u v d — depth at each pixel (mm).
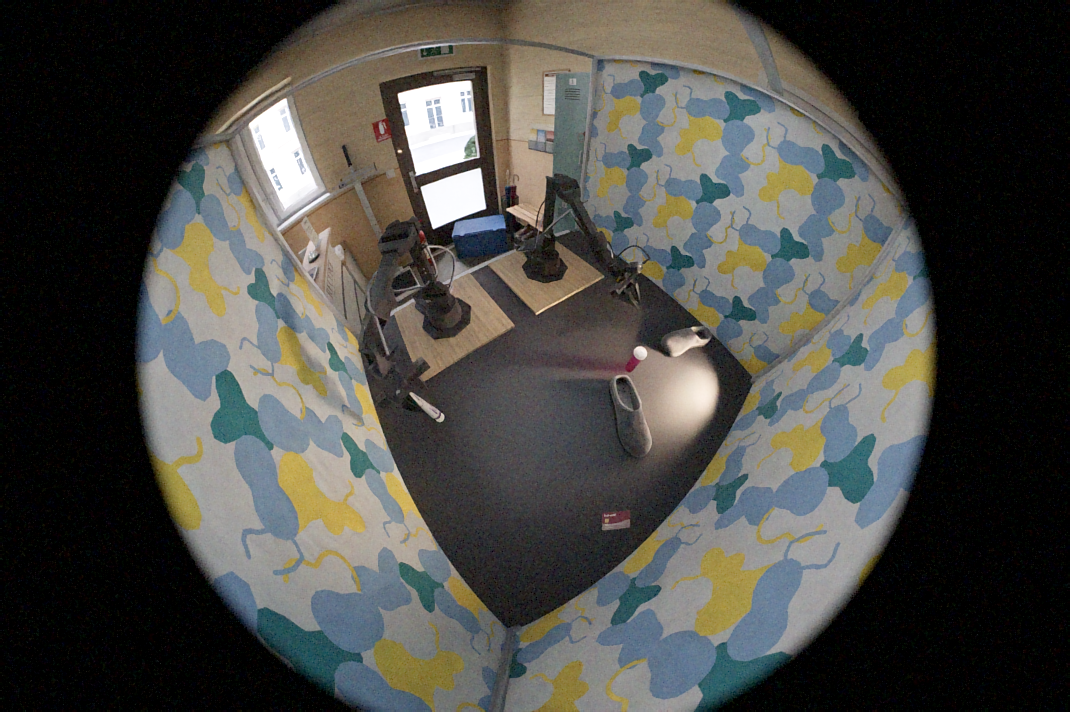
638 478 587
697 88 297
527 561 468
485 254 2474
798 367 438
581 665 141
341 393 519
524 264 1041
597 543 491
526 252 1093
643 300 959
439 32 532
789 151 215
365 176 1286
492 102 1441
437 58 783
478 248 2391
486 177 2234
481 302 925
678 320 903
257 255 263
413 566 322
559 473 605
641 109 512
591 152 838
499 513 543
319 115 613
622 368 782
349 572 173
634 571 376
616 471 602
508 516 539
